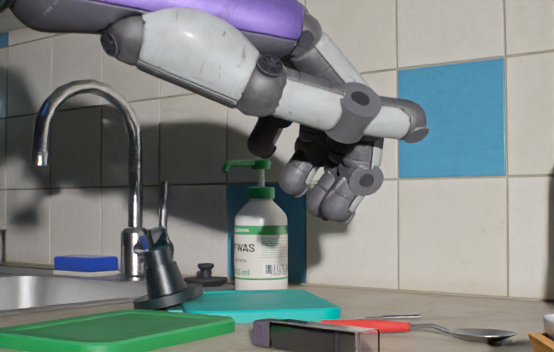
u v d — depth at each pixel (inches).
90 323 28.62
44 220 62.57
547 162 38.38
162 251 35.18
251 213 41.88
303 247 47.12
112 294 48.26
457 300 39.03
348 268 45.17
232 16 19.62
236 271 42.31
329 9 46.40
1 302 51.23
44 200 62.64
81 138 59.97
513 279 39.26
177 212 53.54
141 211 50.15
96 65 59.14
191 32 19.07
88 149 59.43
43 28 19.37
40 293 52.27
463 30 41.23
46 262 62.29
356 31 45.23
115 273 53.30
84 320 29.37
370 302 38.38
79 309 35.69
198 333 27.52
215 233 51.40
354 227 45.00
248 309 32.13
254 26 19.83
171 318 30.00
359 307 36.48
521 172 39.16
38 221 63.06
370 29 44.66
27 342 25.12
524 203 39.02
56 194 61.70
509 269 39.40
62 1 18.59
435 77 42.15
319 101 20.00
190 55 19.16
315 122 20.34
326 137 25.01
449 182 41.50
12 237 65.21
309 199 24.49
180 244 53.30
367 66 44.73
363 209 44.67
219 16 19.53
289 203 47.83
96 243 58.61
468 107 40.96
